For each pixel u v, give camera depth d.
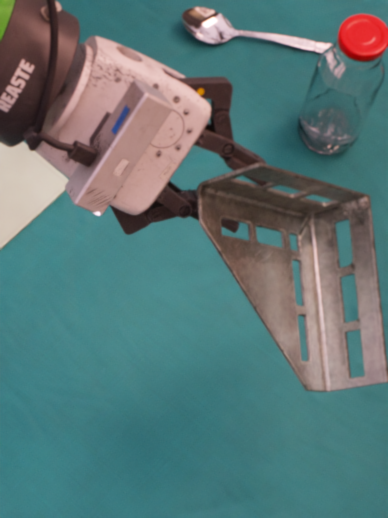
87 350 1.139
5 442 1.108
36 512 1.085
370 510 1.083
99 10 1.271
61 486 1.093
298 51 1.251
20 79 0.773
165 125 0.831
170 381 1.127
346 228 1.181
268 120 1.223
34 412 1.118
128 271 1.167
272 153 1.210
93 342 1.141
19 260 1.171
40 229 1.183
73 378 1.129
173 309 1.152
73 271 1.167
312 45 1.246
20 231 1.181
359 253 0.932
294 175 0.855
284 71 1.243
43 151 0.836
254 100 1.231
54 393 1.124
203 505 1.086
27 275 1.166
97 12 1.270
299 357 0.928
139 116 0.776
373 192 1.194
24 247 1.176
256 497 1.088
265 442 1.106
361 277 0.930
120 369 1.132
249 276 0.894
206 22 1.260
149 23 1.265
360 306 0.930
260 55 1.250
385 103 1.229
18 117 0.791
